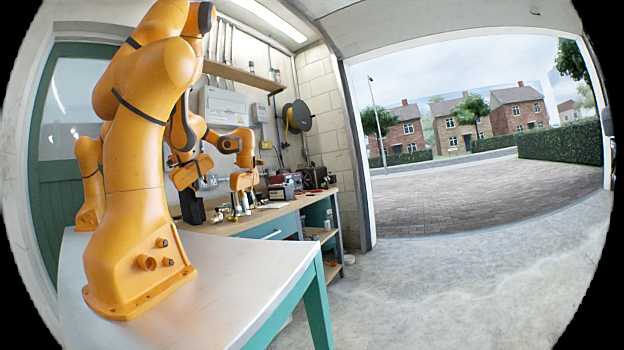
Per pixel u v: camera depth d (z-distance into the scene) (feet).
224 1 3.908
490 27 3.233
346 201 6.582
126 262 0.430
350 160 6.446
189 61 0.747
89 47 1.584
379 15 4.397
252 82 4.768
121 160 0.584
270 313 0.526
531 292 1.075
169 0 0.778
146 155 0.694
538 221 2.863
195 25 1.250
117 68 0.578
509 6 1.949
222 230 2.031
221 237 1.355
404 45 5.438
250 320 0.442
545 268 1.203
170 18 0.798
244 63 5.070
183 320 0.389
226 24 4.444
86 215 1.231
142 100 0.631
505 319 1.080
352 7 4.364
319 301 0.990
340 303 3.534
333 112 6.697
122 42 2.281
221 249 1.094
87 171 1.332
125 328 0.232
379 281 4.086
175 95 0.786
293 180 4.888
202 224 2.360
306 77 7.235
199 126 1.941
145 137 0.688
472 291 2.343
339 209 6.738
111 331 0.177
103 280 0.308
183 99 1.588
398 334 2.147
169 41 0.627
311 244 1.075
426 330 1.975
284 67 6.793
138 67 0.582
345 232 6.629
